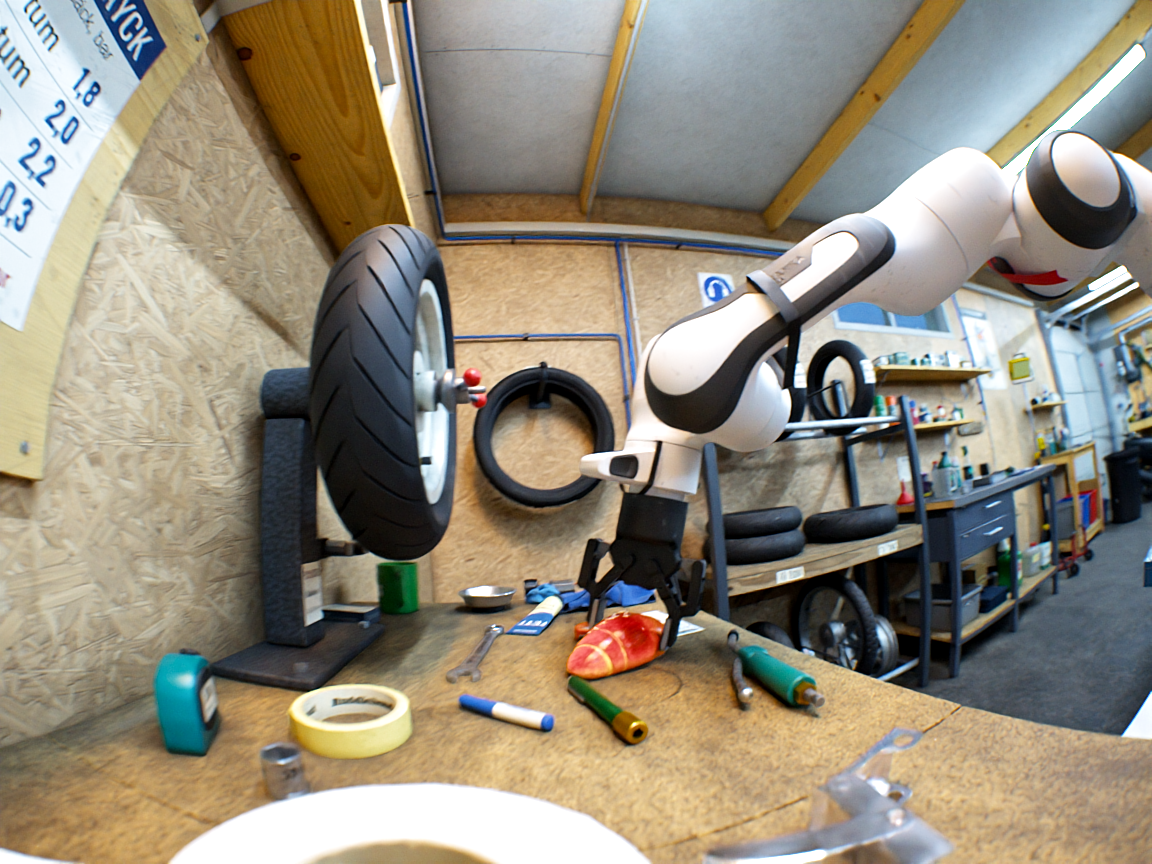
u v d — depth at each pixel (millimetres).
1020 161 1313
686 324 353
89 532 199
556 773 215
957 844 66
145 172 246
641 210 2304
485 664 441
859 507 1826
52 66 88
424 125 1343
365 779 192
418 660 447
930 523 1611
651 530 428
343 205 661
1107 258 161
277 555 430
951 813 86
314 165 556
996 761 99
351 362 327
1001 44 853
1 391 114
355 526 371
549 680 387
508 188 2191
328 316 335
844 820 89
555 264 2139
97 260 209
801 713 242
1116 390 2759
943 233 258
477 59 1390
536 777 211
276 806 97
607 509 1862
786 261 315
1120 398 2686
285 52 355
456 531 1759
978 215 239
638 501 441
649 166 2073
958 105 1310
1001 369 2512
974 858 52
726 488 1951
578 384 1774
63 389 183
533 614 635
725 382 321
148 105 211
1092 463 2594
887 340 2336
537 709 318
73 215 163
